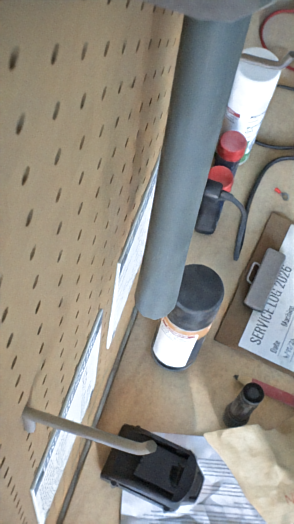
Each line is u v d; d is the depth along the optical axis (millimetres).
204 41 291
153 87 453
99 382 849
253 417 999
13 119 193
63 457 661
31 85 199
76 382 552
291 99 1242
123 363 1014
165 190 392
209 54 296
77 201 323
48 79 213
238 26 286
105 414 981
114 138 367
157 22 383
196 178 378
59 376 465
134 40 333
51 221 282
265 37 1294
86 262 414
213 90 316
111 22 273
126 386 1000
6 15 164
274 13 1314
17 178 215
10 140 196
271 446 932
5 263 234
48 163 246
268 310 1065
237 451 923
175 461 923
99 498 935
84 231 370
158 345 972
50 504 692
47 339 368
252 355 1034
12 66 180
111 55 292
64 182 282
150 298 508
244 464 920
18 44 178
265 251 1108
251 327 1051
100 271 495
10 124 191
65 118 250
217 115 336
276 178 1171
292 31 1306
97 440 364
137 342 1029
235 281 1085
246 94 1020
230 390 1012
